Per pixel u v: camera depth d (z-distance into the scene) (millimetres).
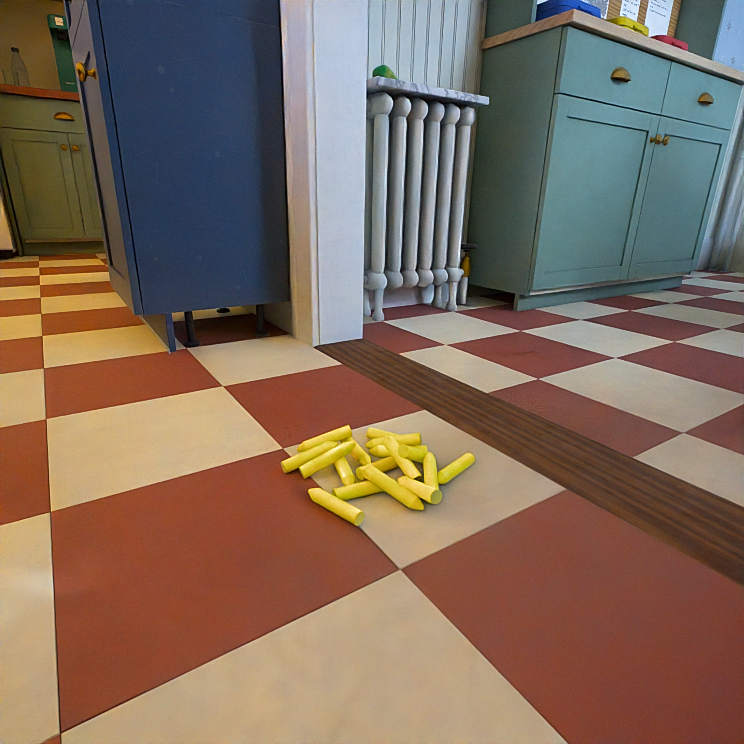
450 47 1570
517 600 465
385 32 1434
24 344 1216
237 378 1020
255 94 1103
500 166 1667
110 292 1890
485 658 405
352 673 390
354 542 539
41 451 714
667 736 349
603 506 611
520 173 1604
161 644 411
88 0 896
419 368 1094
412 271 1558
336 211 1168
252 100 1103
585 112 1531
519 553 528
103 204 1310
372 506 603
